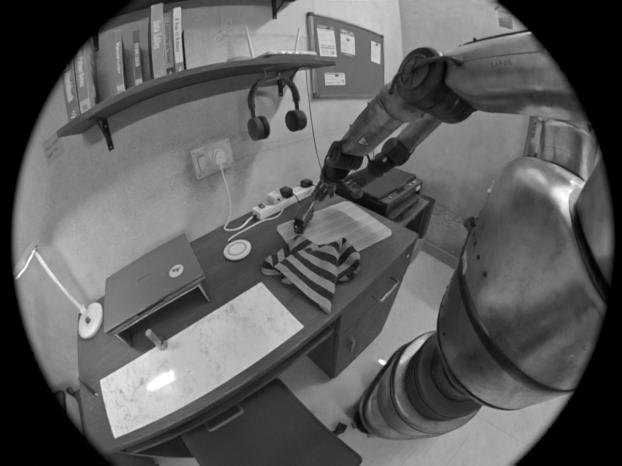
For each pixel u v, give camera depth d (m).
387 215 0.870
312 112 0.813
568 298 0.080
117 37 0.150
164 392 0.301
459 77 0.140
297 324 0.452
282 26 0.504
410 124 0.522
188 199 0.646
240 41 0.463
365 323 0.718
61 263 0.339
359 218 0.747
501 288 0.174
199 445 0.381
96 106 0.197
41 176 0.203
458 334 0.253
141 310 0.366
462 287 0.259
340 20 0.591
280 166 0.849
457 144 1.060
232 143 0.663
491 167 0.944
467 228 0.308
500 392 0.164
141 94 0.290
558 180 0.116
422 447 0.588
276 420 0.482
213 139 0.609
